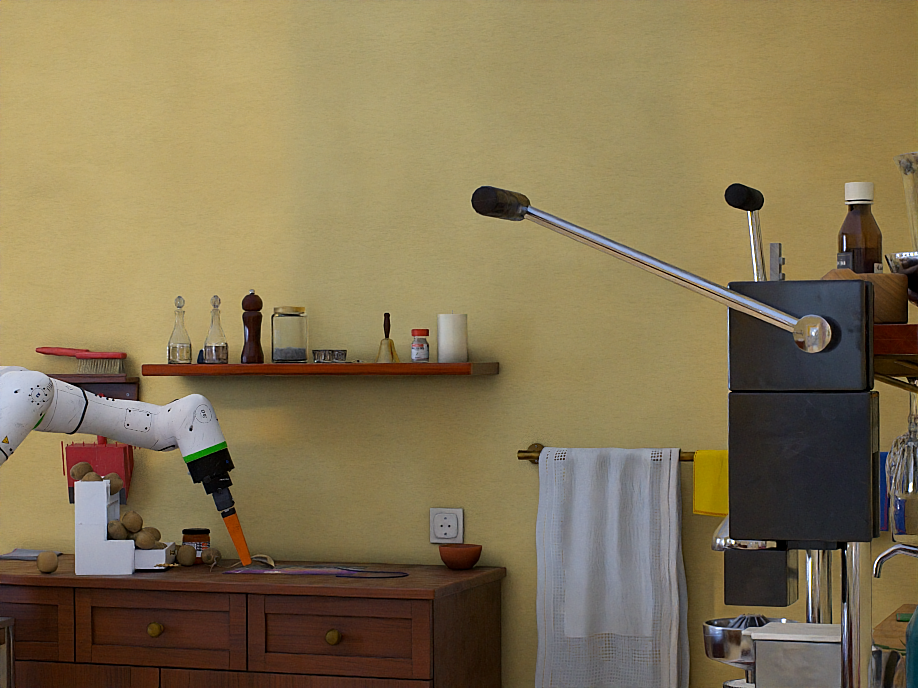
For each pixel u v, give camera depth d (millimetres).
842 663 1779
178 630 4661
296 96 5084
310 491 5068
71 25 5290
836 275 1968
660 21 4785
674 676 4674
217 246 5152
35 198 5322
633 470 4713
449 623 4564
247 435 5124
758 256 2230
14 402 4510
